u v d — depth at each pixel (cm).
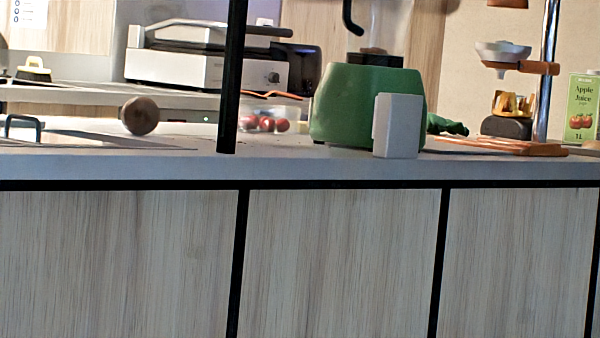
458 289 350.4
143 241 284.0
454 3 724.0
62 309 272.8
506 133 448.7
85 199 273.5
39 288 268.8
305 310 316.2
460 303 351.5
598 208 385.2
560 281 377.9
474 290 354.5
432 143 377.8
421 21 715.1
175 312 291.5
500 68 386.1
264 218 304.9
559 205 373.9
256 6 639.3
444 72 727.7
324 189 315.9
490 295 359.0
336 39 677.1
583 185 379.3
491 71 711.0
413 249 337.7
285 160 304.3
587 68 679.2
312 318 317.9
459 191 346.5
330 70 349.0
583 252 383.3
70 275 273.2
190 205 291.0
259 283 306.1
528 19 698.4
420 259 339.8
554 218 373.1
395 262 334.1
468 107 719.0
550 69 378.4
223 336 300.9
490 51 384.0
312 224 314.6
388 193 329.8
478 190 351.2
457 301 350.7
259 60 583.4
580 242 381.9
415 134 331.5
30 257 266.7
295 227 311.3
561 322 380.3
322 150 333.0
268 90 588.2
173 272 290.0
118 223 279.4
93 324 278.1
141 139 317.1
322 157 313.4
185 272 292.1
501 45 382.7
